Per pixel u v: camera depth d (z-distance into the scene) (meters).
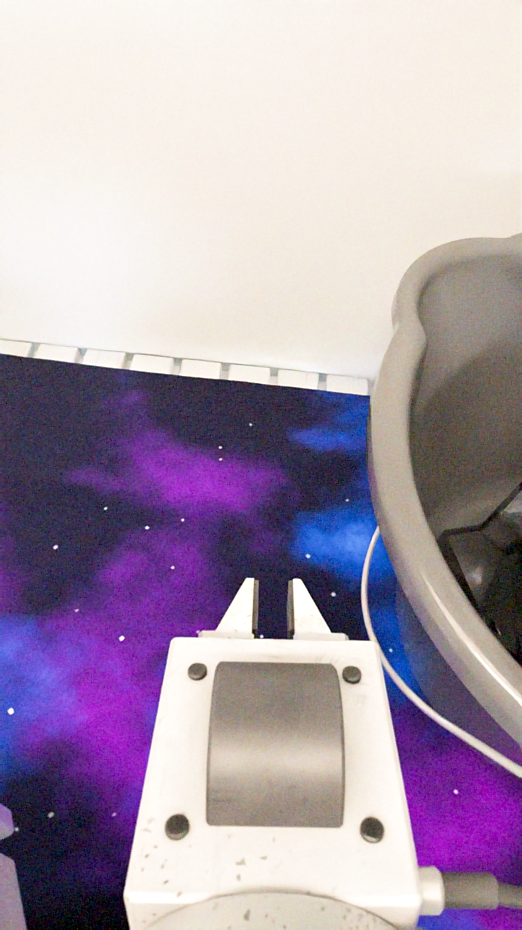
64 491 0.547
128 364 0.646
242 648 0.204
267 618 0.493
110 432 0.583
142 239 0.519
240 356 0.625
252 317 0.579
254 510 0.542
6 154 0.468
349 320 0.568
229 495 0.549
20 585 0.503
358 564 0.520
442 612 0.248
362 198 0.465
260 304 0.564
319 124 0.422
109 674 0.468
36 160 0.469
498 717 0.238
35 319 0.614
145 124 0.436
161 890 0.142
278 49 0.386
